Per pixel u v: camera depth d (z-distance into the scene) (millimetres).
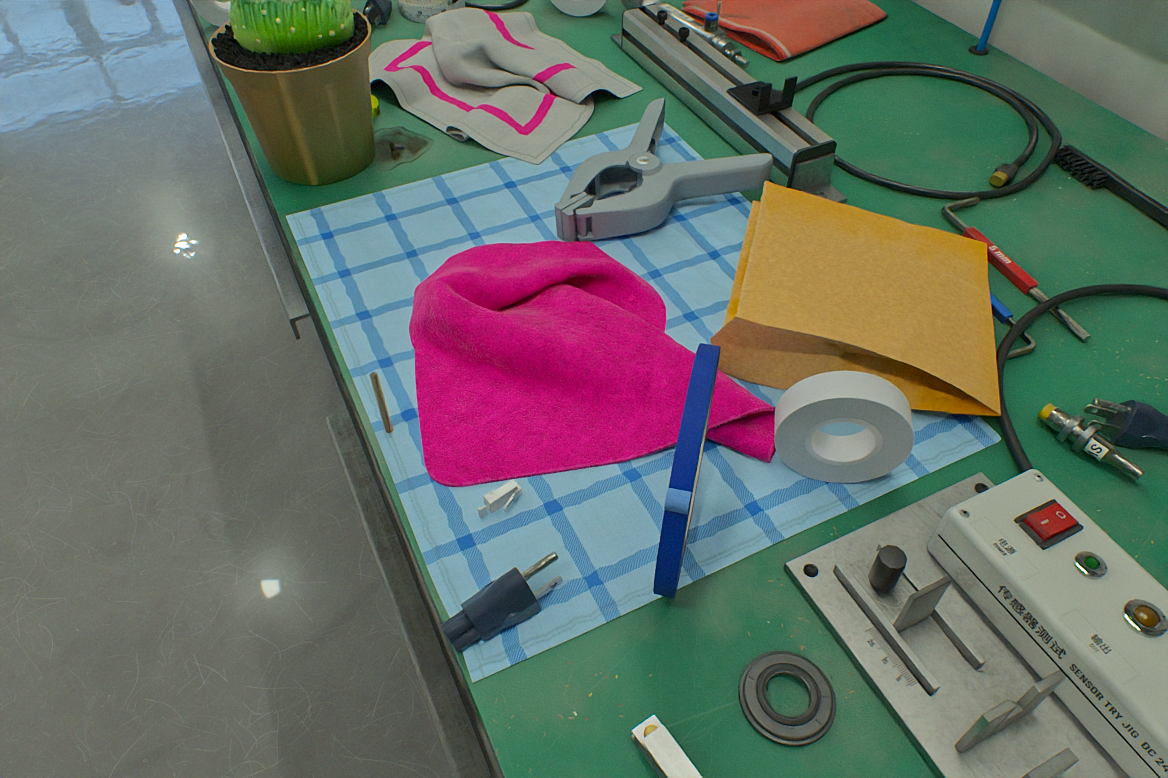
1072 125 738
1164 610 373
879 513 462
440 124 741
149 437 1562
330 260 614
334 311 576
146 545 1402
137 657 1268
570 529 455
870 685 396
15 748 1178
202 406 1614
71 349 1723
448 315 529
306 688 1234
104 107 2395
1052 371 534
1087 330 560
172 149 2241
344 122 648
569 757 374
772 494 470
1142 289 578
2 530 1424
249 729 1194
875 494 469
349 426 606
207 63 989
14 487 1486
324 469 1509
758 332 493
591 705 390
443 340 540
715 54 747
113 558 1386
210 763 1162
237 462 1521
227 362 1694
